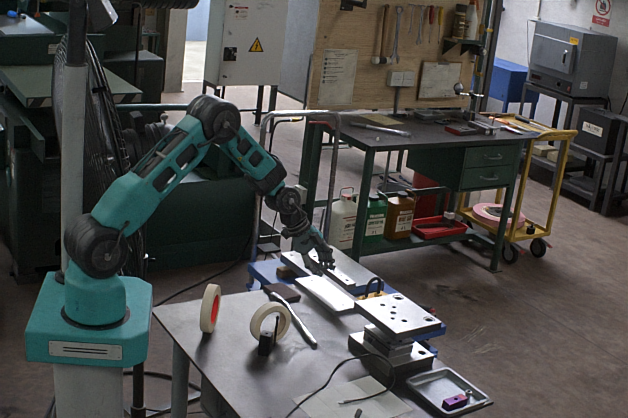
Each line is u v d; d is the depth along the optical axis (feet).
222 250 13.676
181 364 6.920
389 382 6.142
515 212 14.712
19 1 16.144
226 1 20.205
